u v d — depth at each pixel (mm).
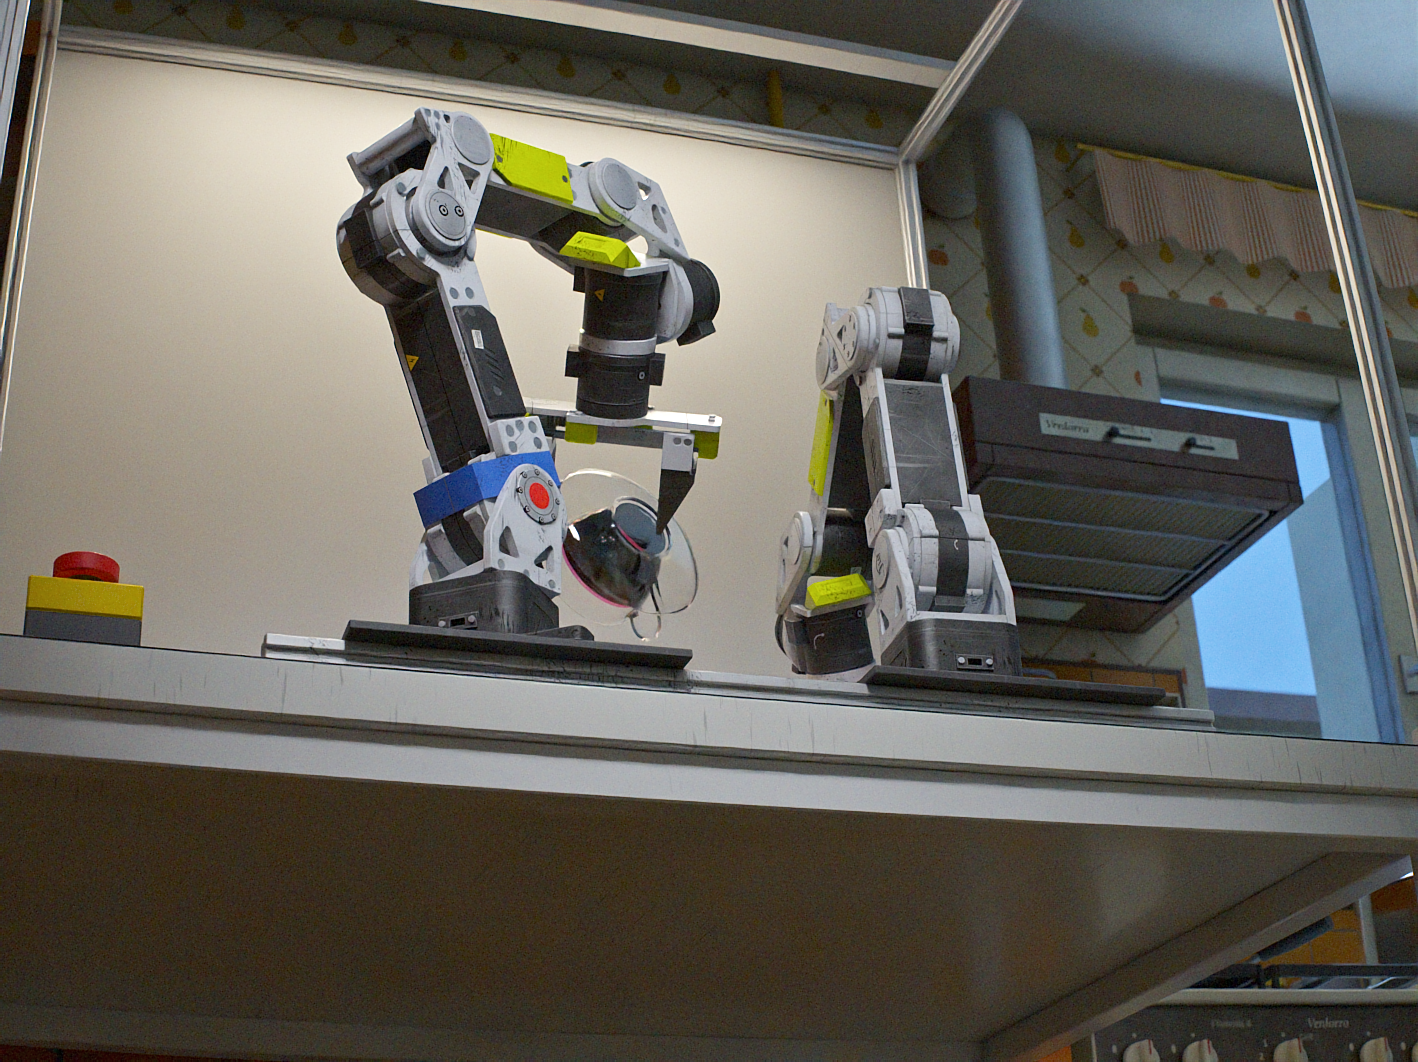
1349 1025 2343
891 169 2526
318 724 1179
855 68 2377
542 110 2390
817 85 3455
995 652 1401
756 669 2173
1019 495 2778
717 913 1561
